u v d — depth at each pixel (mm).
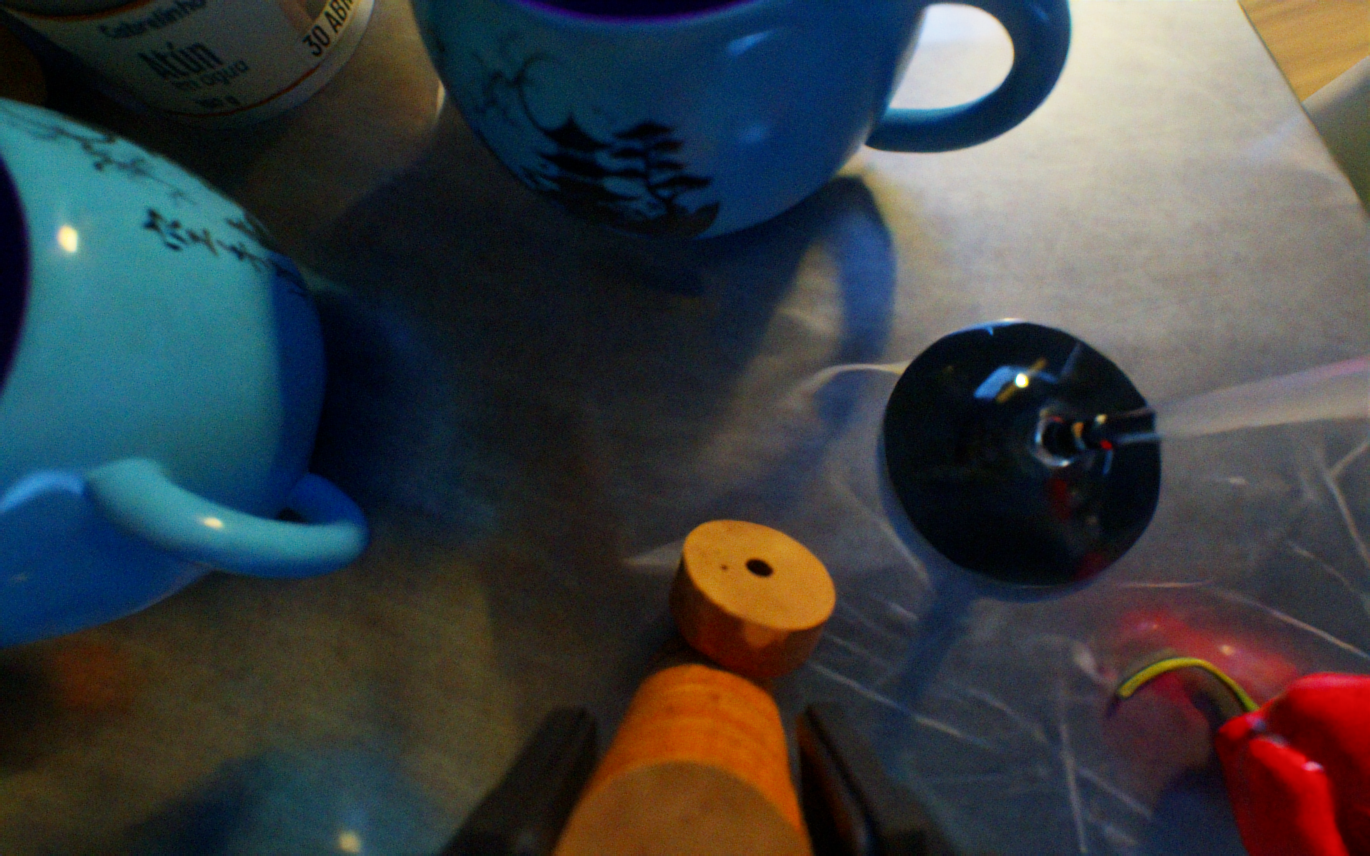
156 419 94
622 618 131
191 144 161
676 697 87
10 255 138
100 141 103
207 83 145
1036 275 137
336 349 147
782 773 75
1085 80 144
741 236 144
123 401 90
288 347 117
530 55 88
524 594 133
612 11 150
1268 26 349
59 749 136
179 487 91
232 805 131
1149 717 120
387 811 128
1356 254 132
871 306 138
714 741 71
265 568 93
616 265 145
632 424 138
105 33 128
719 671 100
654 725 77
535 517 136
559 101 92
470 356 144
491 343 144
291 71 152
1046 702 121
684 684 92
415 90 158
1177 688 120
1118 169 139
